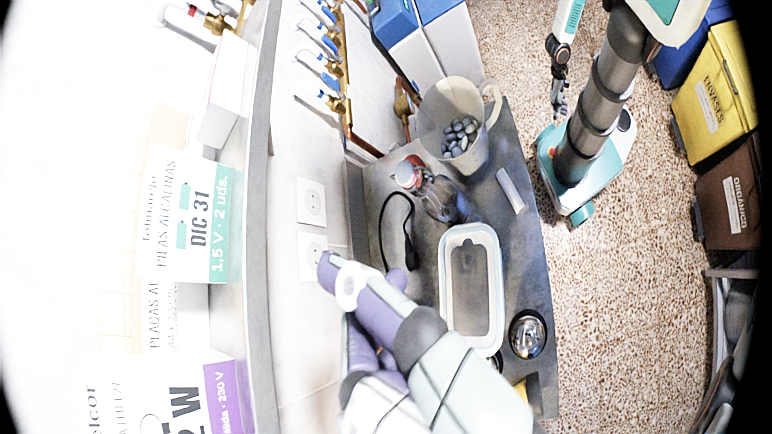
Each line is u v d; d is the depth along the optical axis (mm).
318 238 497
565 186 821
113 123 191
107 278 148
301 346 406
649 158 651
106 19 166
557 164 825
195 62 319
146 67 238
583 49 914
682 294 443
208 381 113
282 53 518
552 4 1035
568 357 849
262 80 174
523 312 380
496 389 50
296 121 521
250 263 138
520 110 1170
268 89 178
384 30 967
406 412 57
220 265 148
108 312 141
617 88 304
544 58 1080
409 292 547
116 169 173
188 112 302
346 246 583
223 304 153
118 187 174
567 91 988
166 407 85
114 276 156
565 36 452
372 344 90
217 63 166
